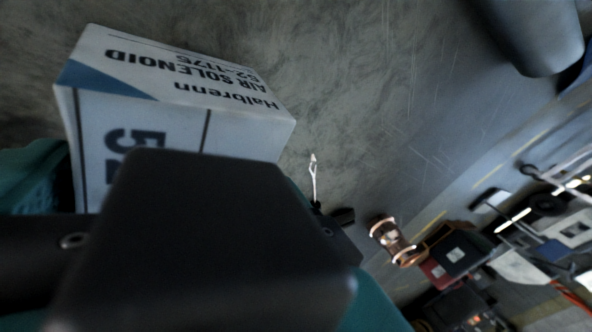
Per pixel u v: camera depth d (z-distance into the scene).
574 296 6.044
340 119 0.192
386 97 0.198
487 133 0.315
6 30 0.096
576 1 0.217
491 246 3.670
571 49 0.198
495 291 7.005
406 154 0.269
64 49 0.103
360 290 0.058
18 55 0.100
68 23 0.099
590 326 5.965
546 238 6.478
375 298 0.058
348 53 0.157
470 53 0.205
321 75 0.159
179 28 0.112
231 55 0.128
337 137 0.204
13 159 0.074
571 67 0.285
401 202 0.350
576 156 2.929
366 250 0.422
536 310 6.474
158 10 0.106
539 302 6.452
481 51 0.209
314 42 0.143
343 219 0.283
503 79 0.250
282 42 0.135
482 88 0.245
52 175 0.076
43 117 0.115
